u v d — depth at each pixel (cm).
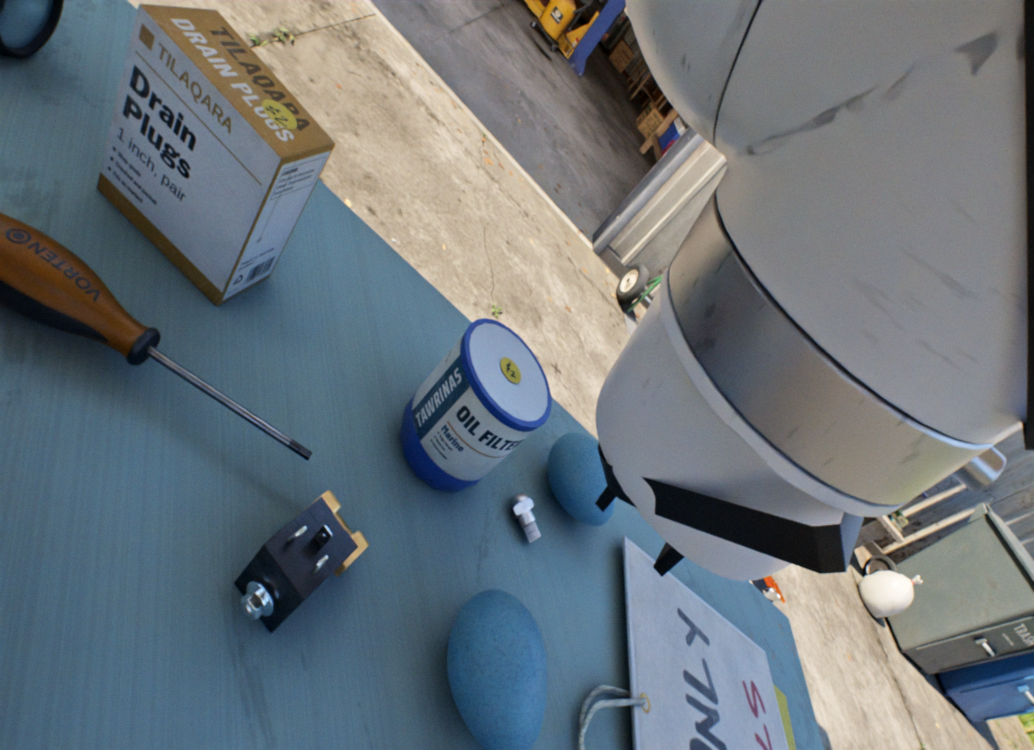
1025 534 436.4
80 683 19.4
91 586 21.0
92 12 36.6
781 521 11.0
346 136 200.4
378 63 255.6
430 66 305.3
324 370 35.0
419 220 207.2
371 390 37.1
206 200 28.3
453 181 247.8
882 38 7.2
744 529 11.9
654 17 9.3
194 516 24.9
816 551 10.6
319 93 202.5
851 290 8.4
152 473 24.6
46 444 22.3
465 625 28.2
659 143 678.6
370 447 34.4
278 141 26.5
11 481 20.9
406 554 32.2
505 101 378.9
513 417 31.4
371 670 27.1
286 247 38.3
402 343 42.0
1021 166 6.7
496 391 31.5
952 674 401.8
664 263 346.8
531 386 34.6
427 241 203.3
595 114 621.1
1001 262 7.1
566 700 35.3
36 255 22.8
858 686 286.0
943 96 7.0
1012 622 333.6
